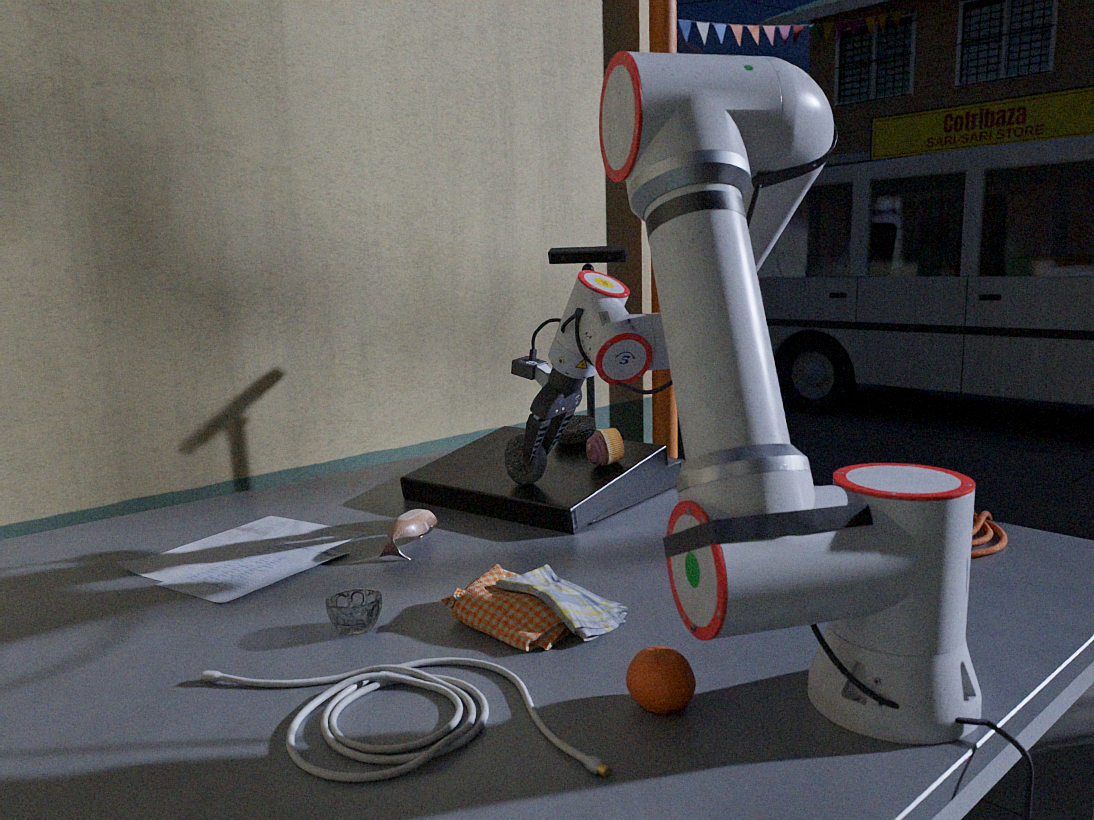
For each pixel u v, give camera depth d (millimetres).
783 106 784
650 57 768
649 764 701
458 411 2089
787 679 834
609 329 1127
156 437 1608
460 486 1420
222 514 1452
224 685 855
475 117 2020
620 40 2317
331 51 1755
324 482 1647
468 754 723
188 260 1610
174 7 1541
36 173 1425
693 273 740
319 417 1834
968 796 741
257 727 775
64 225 1463
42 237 1442
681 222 752
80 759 732
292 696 829
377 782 687
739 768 692
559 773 692
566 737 744
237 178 1654
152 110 1536
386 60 1843
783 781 673
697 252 742
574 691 823
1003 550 1170
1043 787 2104
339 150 1793
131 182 1527
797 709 778
